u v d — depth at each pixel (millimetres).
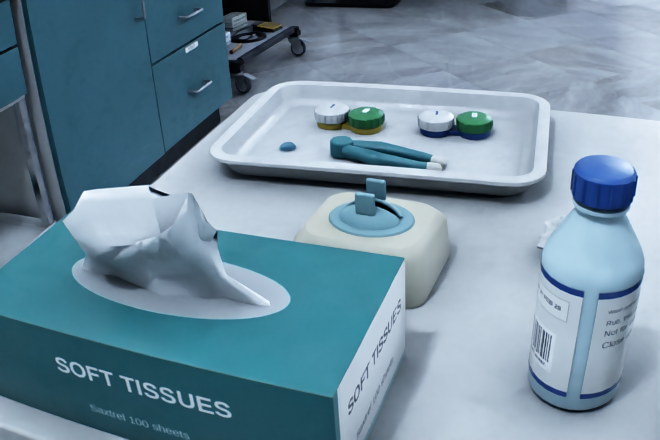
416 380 419
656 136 697
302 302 374
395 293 394
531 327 454
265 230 577
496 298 483
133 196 361
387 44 3596
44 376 386
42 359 378
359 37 3727
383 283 385
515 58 3329
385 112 768
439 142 695
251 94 3062
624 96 2866
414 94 769
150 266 378
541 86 2991
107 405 376
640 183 612
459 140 697
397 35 3730
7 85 1620
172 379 344
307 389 317
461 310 474
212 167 683
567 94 2901
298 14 4225
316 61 3409
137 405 365
